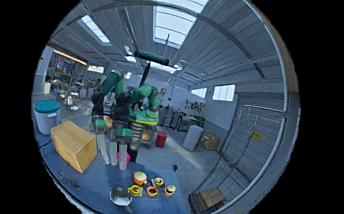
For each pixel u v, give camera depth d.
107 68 7.366
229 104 3.041
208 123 4.226
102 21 1.270
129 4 0.666
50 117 0.154
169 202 0.227
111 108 0.719
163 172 0.473
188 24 1.695
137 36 2.592
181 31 2.142
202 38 1.907
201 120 4.575
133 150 0.801
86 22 1.024
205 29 1.477
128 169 0.399
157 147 2.331
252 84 1.631
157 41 2.868
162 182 0.347
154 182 0.345
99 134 0.255
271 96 0.973
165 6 0.784
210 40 1.843
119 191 0.191
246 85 1.902
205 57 2.900
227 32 0.920
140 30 2.174
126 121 0.284
